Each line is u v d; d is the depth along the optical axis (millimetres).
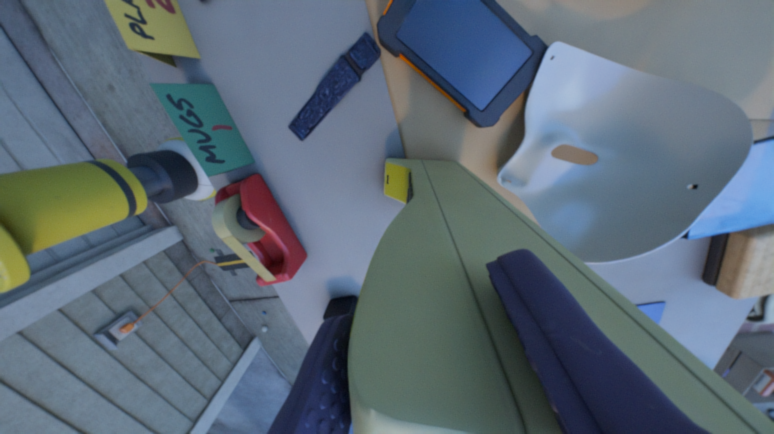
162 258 1254
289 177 268
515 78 179
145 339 1110
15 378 724
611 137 173
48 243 260
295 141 247
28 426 722
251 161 260
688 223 132
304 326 397
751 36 157
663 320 286
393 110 219
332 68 206
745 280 211
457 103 199
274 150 255
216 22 205
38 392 764
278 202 286
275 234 267
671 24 162
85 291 919
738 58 164
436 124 219
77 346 881
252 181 252
